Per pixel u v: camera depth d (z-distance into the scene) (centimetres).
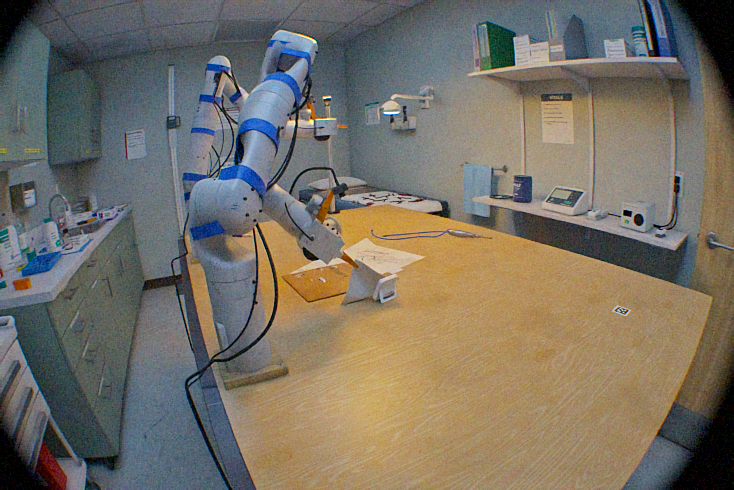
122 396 151.0
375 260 119.5
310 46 70.5
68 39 176.8
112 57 260.0
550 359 58.2
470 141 233.6
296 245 142.2
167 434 142.5
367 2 240.9
